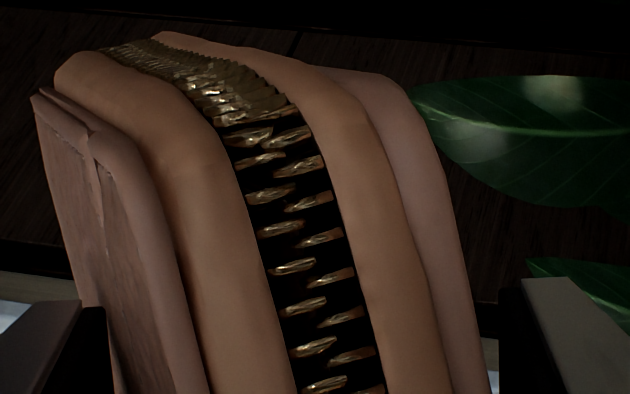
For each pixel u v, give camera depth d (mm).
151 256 77
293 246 80
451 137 861
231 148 81
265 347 78
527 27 1412
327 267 100
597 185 828
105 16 1496
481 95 817
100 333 105
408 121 83
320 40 1424
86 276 124
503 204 1189
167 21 1478
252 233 79
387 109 84
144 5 1506
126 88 96
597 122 804
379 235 80
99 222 95
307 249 101
